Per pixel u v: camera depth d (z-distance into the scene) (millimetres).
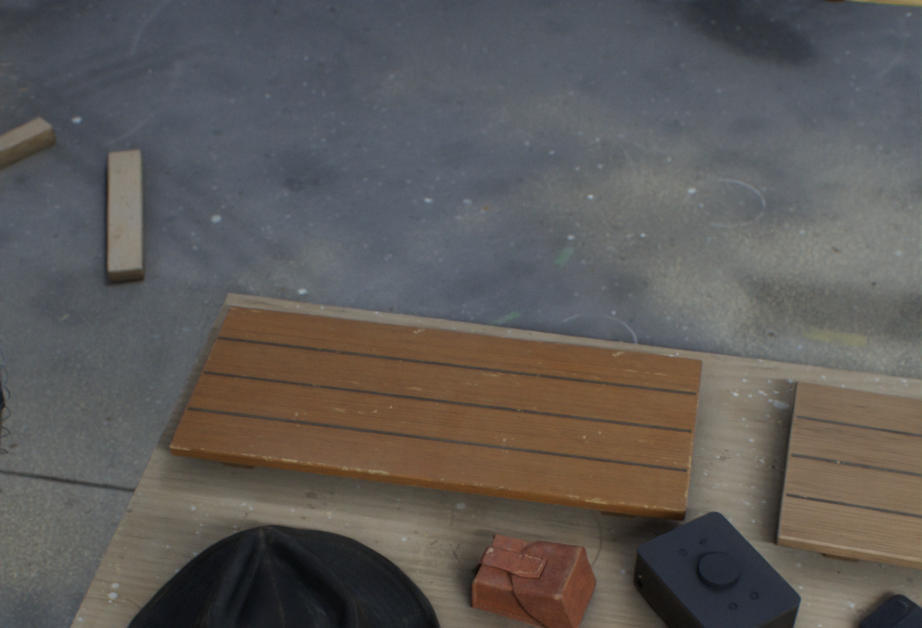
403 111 3384
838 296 2933
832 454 1569
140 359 2833
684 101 3399
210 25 3645
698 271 2990
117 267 2969
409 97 3422
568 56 3532
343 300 2942
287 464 1576
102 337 2876
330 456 1576
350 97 3425
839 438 1585
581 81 3459
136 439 2689
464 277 2986
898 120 3338
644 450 1576
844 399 1625
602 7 3681
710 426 1653
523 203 3148
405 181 3205
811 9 3663
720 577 1420
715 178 3199
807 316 2894
